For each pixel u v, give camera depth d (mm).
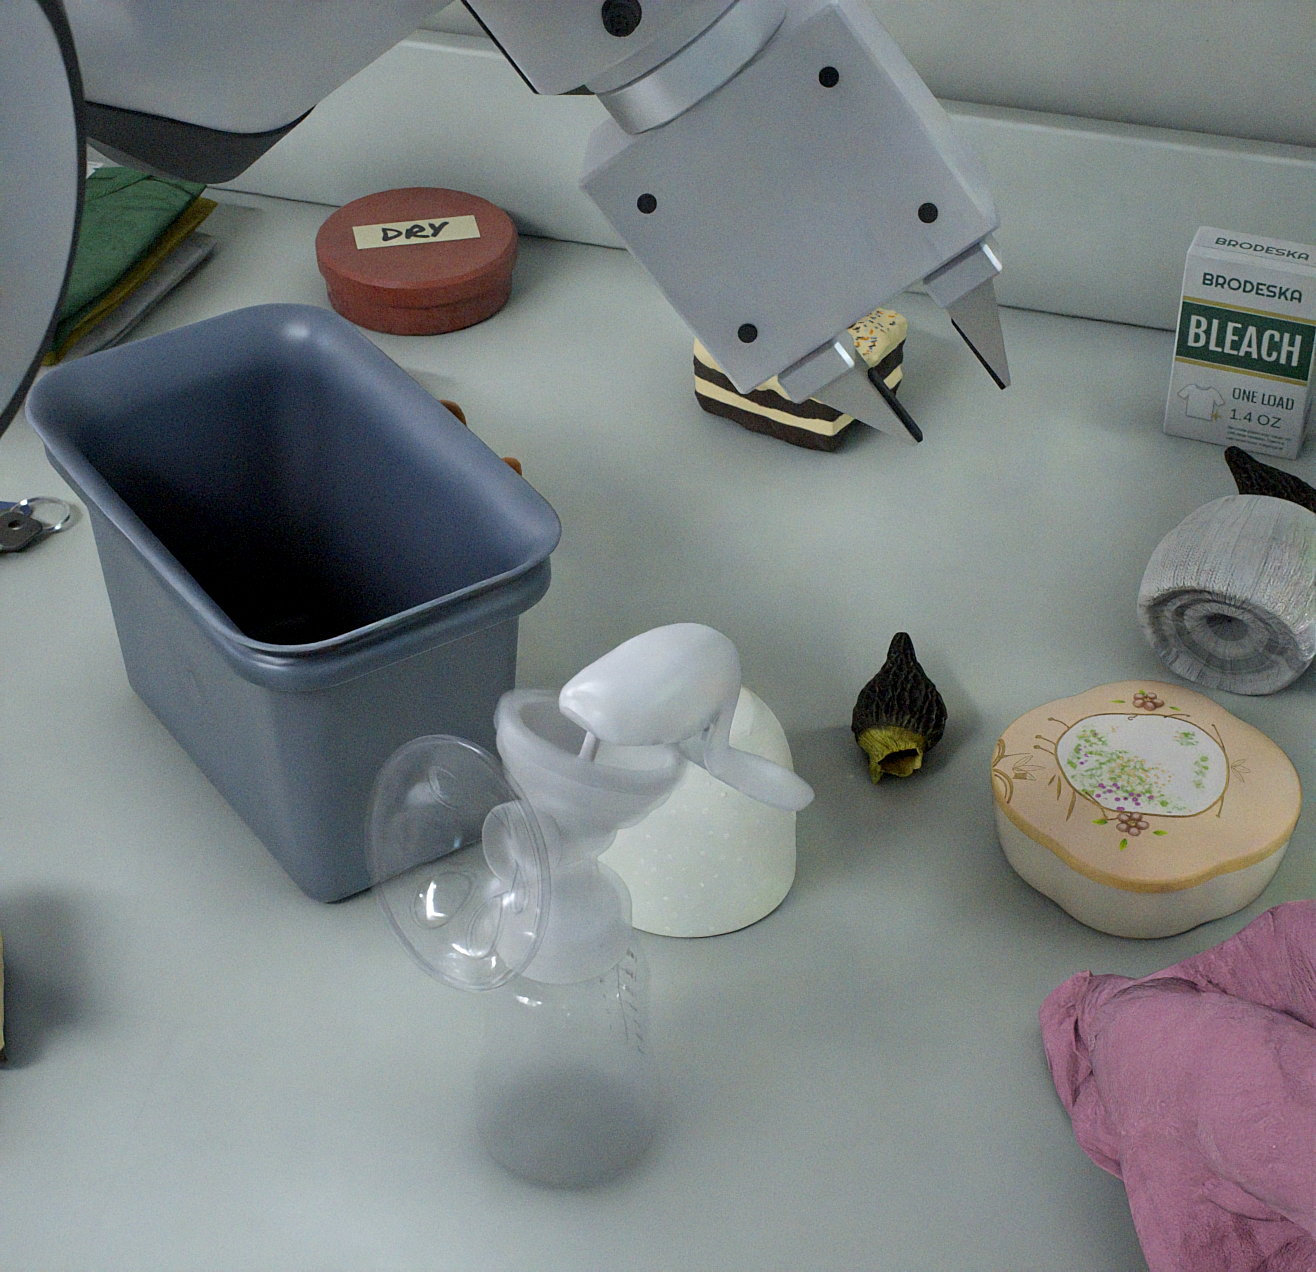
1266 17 1271
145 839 1062
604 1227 912
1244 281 1225
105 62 677
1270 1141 832
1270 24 1273
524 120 1388
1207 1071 856
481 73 1379
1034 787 1029
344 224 1373
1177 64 1297
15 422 1291
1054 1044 967
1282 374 1244
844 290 850
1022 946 1017
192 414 1094
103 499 997
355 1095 958
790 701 1129
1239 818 1015
